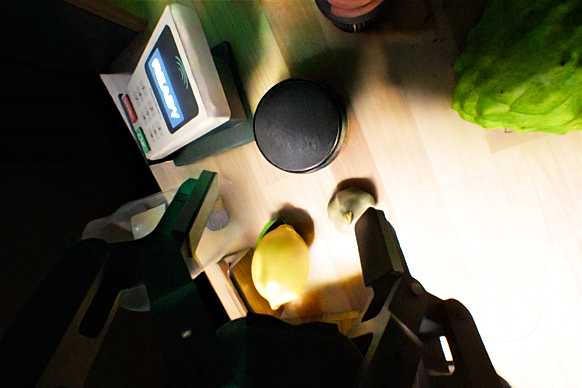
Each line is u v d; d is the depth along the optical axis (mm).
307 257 221
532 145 167
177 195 93
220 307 1705
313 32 194
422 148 191
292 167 168
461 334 78
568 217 172
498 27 134
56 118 1213
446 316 82
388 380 58
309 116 152
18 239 943
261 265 208
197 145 252
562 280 185
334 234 241
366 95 194
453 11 161
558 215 174
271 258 206
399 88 185
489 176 181
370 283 102
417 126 188
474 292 210
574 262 179
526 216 181
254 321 66
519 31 125
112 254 69
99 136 1377
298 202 244
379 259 99
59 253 1038
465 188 189
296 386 57
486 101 145
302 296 278
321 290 266
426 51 172
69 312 55
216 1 213
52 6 185
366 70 189
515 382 221
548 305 193
